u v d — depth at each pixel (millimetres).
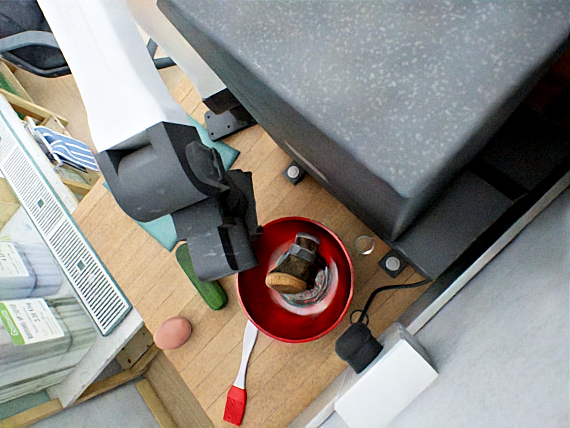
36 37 1177
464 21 152
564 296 191
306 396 543
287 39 181
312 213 586
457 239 402
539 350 168
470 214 402
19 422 1033
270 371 568
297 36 179
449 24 154
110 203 737
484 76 146
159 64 1742
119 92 230
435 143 148
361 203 310
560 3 141
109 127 238
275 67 180
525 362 170
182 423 1502
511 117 360
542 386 145
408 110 154
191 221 295
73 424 1196
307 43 176
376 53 163
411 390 249
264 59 183
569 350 150
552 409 130
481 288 335
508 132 359
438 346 300
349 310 542
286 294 566
